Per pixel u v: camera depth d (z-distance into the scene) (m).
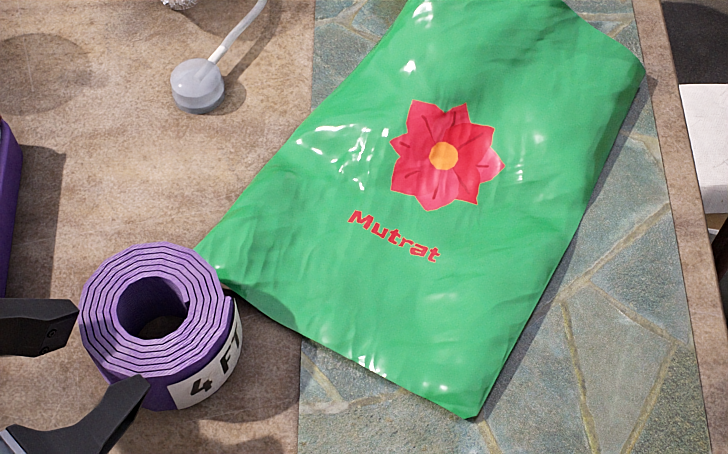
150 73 0.631
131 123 0.611
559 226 0.566
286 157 0.592
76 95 0.623
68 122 0.612
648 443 0.503
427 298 0.542
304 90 0.623
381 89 0.595
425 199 0.577
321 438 0.506
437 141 0.583
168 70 0.632
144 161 0.596
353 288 0.545
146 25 0.652
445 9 0.594
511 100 0.591
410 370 0.517
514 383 0.521
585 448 0.502
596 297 0.546
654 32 0.647
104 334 0.486
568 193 0.570
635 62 0.608
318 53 0.636
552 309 0.542
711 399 0.516
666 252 0.560
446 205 0.574
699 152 1.432
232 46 0.642
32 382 0.523
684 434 0.505
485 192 0.578
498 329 0.522
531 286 0.537
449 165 0.583
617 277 0.552
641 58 0.634
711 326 0.538
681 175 0.589
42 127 0.610
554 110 0.585
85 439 0.411
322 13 0.654
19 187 0.587
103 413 0.428
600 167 0.582
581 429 0.507
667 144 0.600
